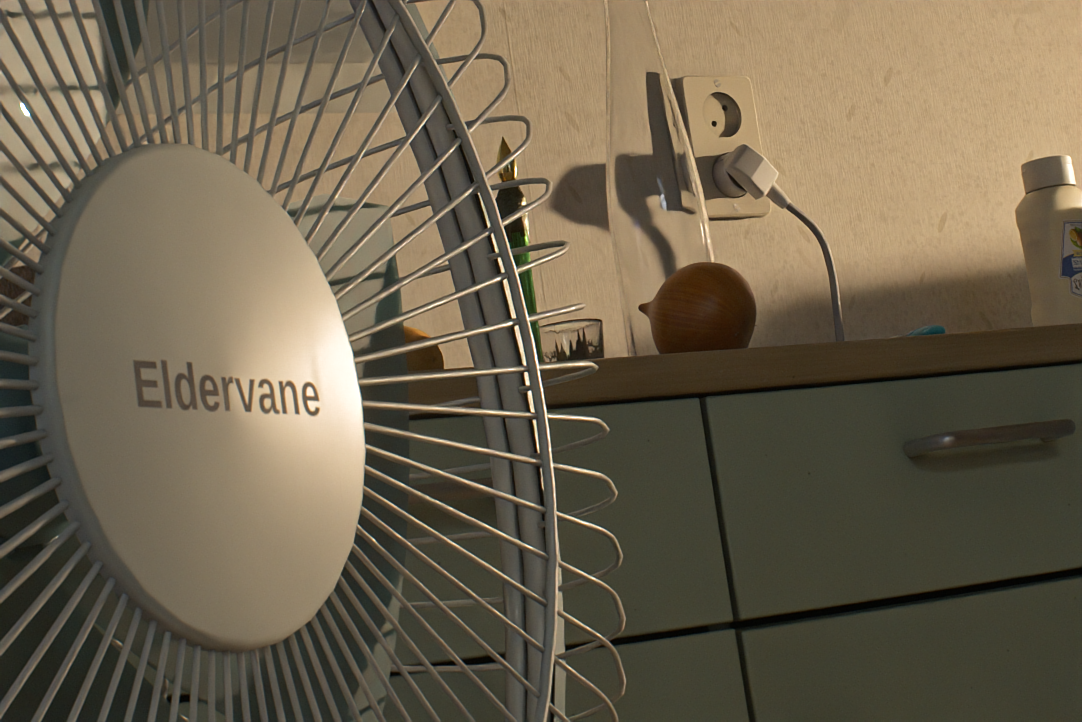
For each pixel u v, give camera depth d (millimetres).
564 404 1363
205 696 530
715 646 1374
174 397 408
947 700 1453
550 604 514
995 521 1509
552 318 1916
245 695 412
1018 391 1546
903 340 1501
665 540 1374
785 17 2124
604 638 536
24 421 427
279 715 420
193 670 401
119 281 403
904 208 2142
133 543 390
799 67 2118
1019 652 1493
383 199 1861
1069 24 2313
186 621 398
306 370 445
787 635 1402
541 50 1976
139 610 392
